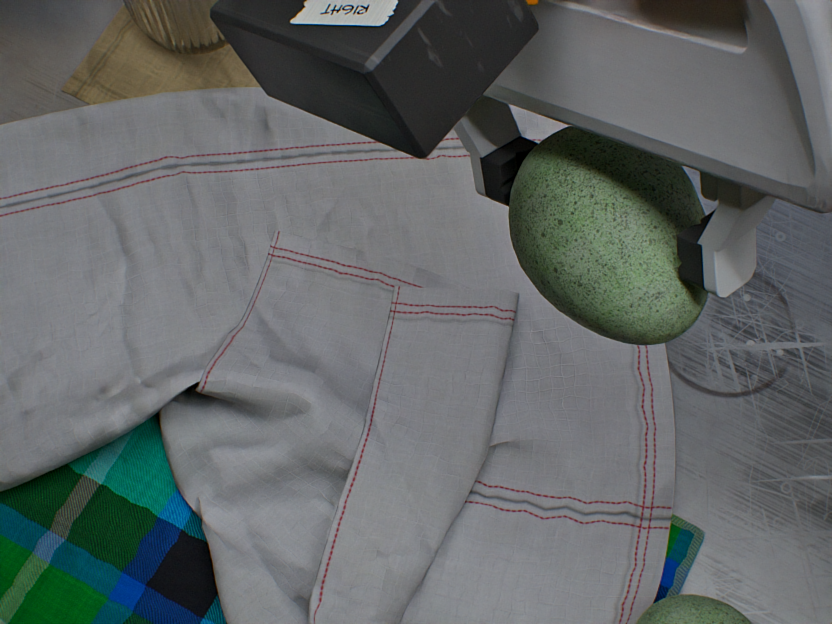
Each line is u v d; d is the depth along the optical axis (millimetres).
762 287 734
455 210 747
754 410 709
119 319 722
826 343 722
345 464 673
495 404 696
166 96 759
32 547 682
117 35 790
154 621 668
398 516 665
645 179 416
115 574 676
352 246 740
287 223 745
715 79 347
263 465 670
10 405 704
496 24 331
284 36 332
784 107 333
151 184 744
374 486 667
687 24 349
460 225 744
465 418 687
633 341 423
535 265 428
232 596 653
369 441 672
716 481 695
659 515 686
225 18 349
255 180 754
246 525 677
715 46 342
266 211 747
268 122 759
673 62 355
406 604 657
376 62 311
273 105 759
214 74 781
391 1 320
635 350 719
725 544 684
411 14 315
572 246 415
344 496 663
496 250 738
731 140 352
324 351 708
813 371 717
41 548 682
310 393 668
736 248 397
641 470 696
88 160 756
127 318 722
